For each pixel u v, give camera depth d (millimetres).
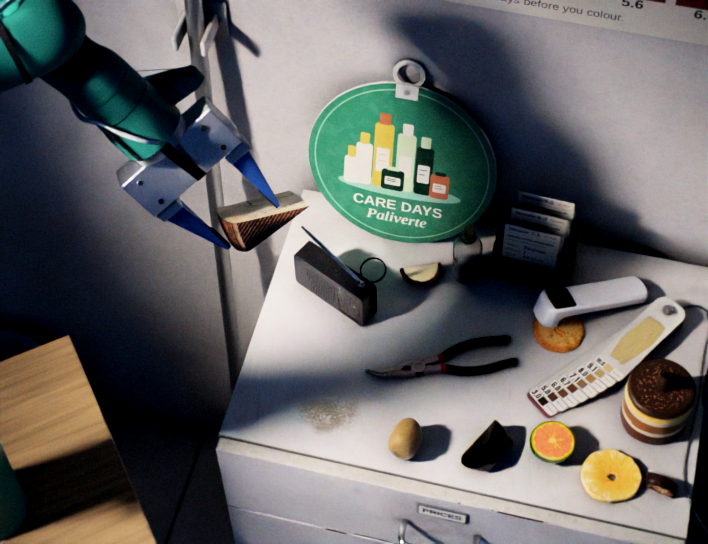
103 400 2817
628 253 1984
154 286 2419
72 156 2171
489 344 1895
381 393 1861
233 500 1936
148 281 2410
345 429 1831
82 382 1997
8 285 2541
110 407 2835
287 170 2065
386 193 1952
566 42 1722
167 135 1490
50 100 2071
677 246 1983
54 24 1377
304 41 1835
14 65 1376
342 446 1817
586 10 1665
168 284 2402
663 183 1884
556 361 1885
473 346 1892
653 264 1973
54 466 1922
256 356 1895
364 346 1902
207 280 2361
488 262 1978
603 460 1792
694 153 1823
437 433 1826
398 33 1781
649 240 1988
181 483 2741
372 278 1965
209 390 2672
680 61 1700
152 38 1905
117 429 2809
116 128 1468
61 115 2094
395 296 1947
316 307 1939
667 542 1740
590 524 1754
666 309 1899
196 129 1514
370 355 1894
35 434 1951
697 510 2501
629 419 1800
